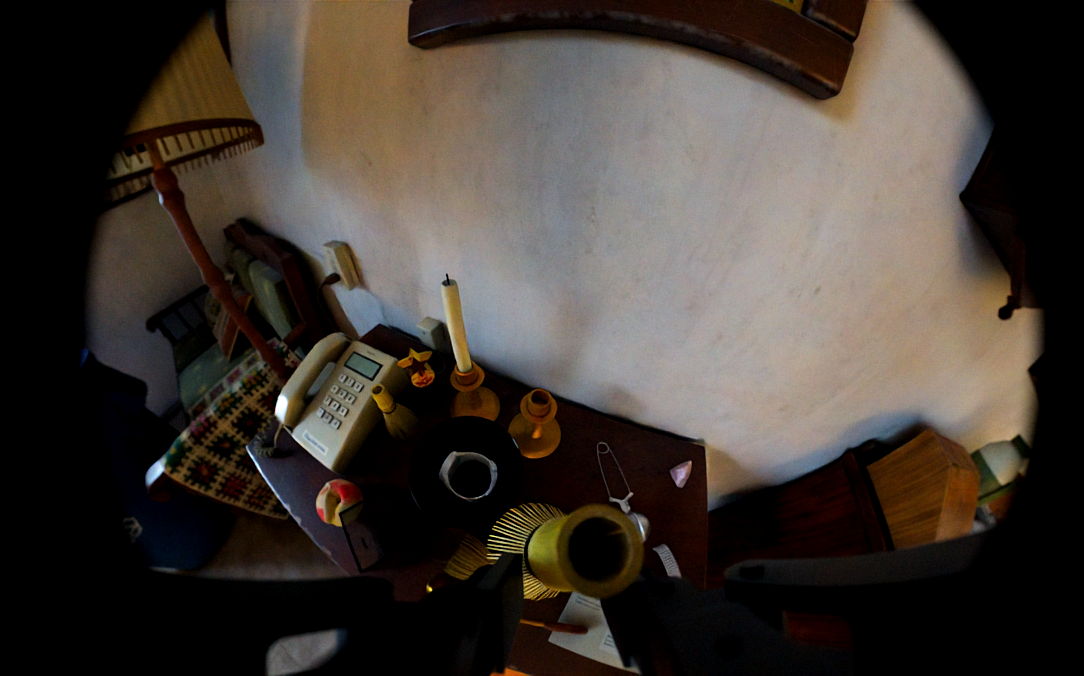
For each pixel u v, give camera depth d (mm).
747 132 131
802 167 126
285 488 193
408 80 168
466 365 301
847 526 205
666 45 108
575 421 408
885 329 156
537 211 245
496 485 288
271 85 161
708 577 469
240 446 311
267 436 229
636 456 369
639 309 283
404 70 160
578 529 60
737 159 149
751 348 257
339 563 159
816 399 259
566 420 407
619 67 132
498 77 159
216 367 460
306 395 286
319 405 268
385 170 257
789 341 230
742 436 366
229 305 217
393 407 289
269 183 349
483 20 104
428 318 428
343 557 166
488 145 209
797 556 269
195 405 325
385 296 451
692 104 135
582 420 412
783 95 98
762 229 176
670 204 198
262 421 393
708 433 390
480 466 306
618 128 169
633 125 163
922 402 160
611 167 194
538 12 96
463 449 314
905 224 94
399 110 195
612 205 217
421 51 143
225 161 351
